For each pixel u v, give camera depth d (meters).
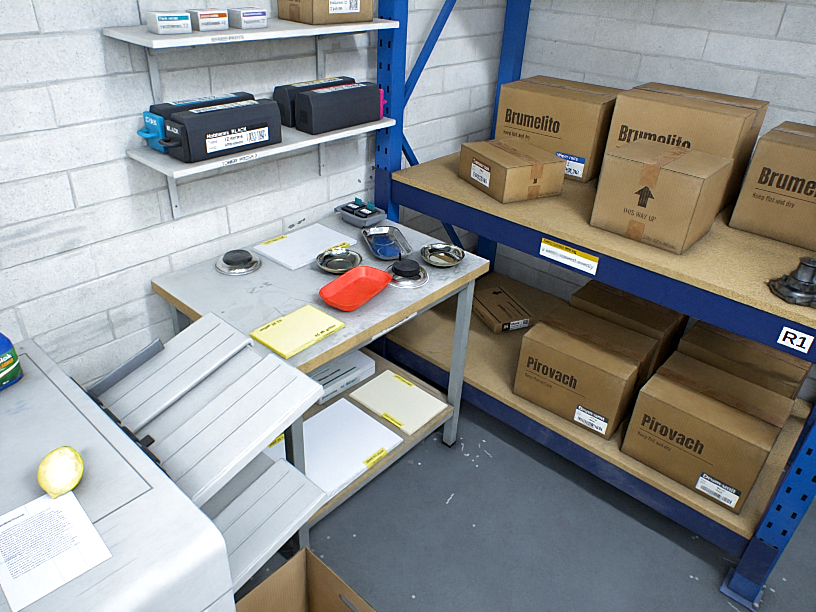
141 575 0.831
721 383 2.028
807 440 1.618
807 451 1.628
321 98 1.838
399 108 2.211
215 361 1.291
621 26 2.430
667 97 2.050
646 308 2.432
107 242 1.733
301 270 1.922
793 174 1.822
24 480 0.961
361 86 1.956
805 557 2.084
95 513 0.914
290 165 2.133
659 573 2.003
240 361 1.301
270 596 1.596
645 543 2.102
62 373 1.194
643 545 2.095
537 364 2.233
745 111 1.923
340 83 2.017
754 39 2.147
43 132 1.502
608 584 1.959
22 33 1.391
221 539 0.901
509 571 1.983
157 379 1.276
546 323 2.299
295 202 2.216
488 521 2.151
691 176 1.686
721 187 1.853
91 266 1.725
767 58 2.142
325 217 2.363
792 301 1.560
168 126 1.560
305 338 1.580
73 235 1.652
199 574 0.885
